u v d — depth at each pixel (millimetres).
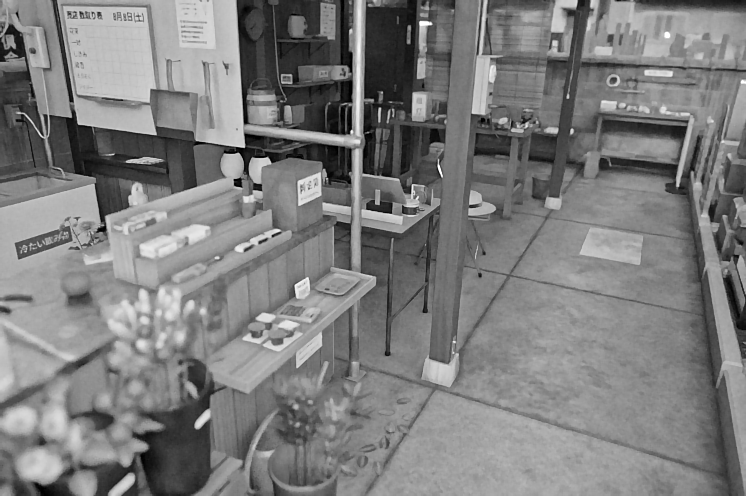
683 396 2707
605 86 7043
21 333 1425
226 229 1952
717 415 2579
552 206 5506
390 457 2274
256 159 3055
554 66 7229
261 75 4859
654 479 2196
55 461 946
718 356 2853
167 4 2461
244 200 2091
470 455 2291
